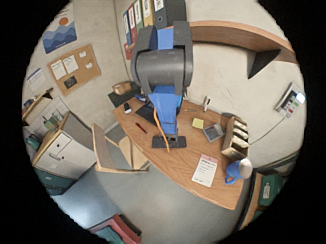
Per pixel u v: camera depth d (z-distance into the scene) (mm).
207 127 396
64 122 332
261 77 146
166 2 91
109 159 271
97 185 429
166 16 143
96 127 373
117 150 957
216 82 394
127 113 584
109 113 1169
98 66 692
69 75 375
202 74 434
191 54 63
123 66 1029
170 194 485
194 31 168
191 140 362
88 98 749
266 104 168
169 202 402
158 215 262
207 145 322
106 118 1143
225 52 240
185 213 259
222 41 192
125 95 753
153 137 389
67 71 328
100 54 622
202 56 353
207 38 216
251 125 303
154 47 91
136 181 614
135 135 415
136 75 90
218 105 474
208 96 500
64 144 269
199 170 232
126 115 565
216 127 380
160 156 312
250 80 212
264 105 182
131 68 84
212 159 256
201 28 132
